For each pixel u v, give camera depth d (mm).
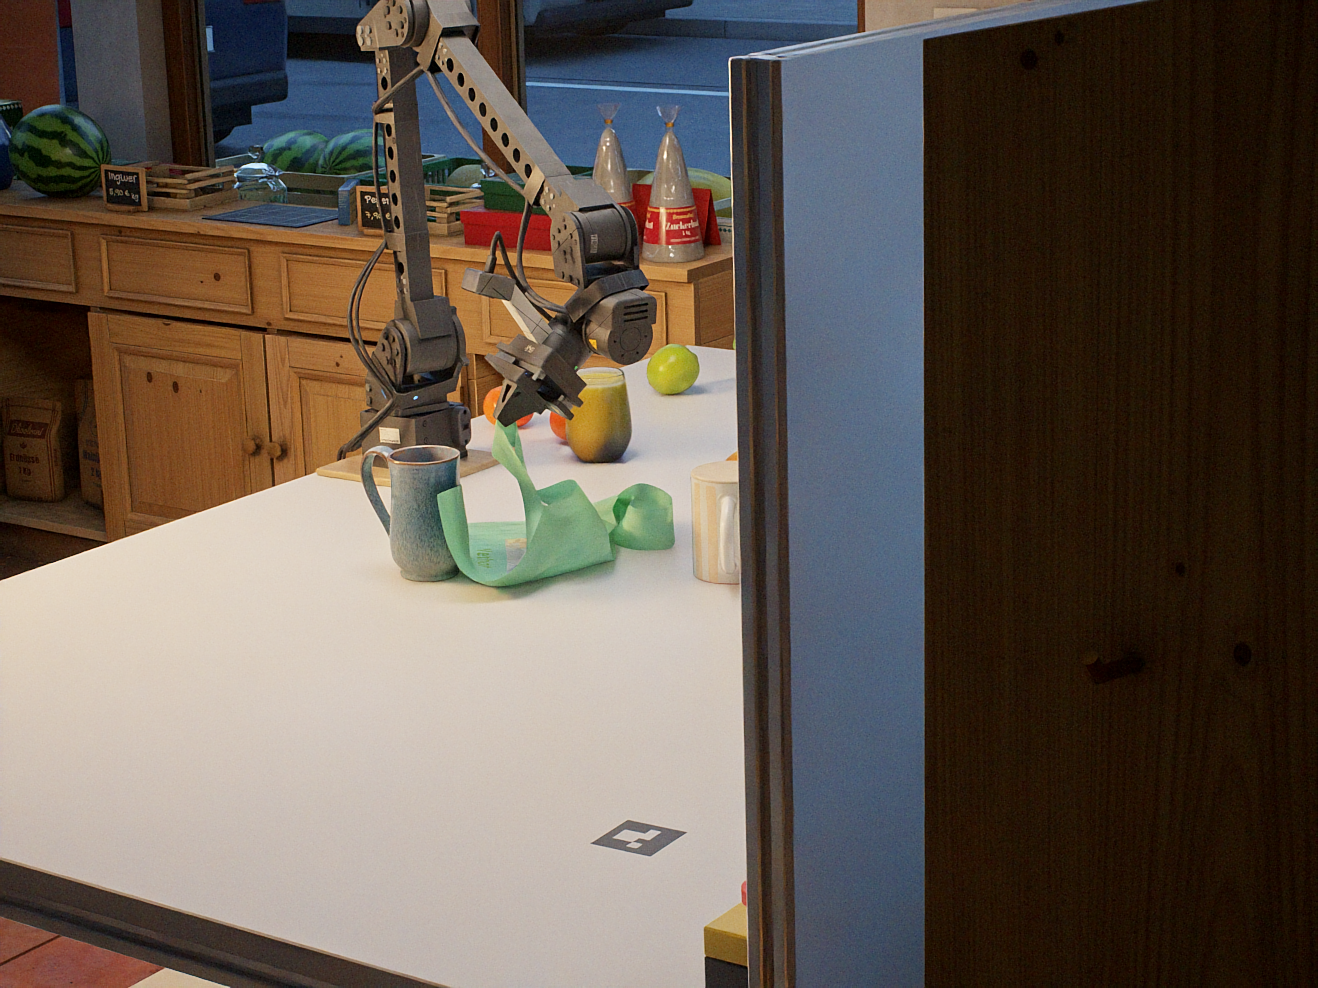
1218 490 1230
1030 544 1294
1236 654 1244
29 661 2567
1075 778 1310
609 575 2787
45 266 5231
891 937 1782
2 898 2137
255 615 2688
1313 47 1155
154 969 3585
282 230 4825
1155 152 1208
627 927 1940
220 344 4976
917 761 1781
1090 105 1221
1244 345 1206
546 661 2524
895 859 1772
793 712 1634
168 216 5018
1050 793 1320
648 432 3379
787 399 1581
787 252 1560
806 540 1620
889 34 1652
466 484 3158
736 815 2141
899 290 1678
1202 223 1203
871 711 1718
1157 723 1277
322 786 2228
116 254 5109
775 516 1603
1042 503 1285
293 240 4814
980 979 1371
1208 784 1269
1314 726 1230
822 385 1613
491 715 2384
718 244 4545
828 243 1598
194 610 2710
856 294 1633
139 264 5079
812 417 1608
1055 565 1288
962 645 1329
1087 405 1258
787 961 1679
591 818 2144
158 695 2461
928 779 1360
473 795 2199
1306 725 1232
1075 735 1304
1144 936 1309
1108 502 1264
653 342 4429
